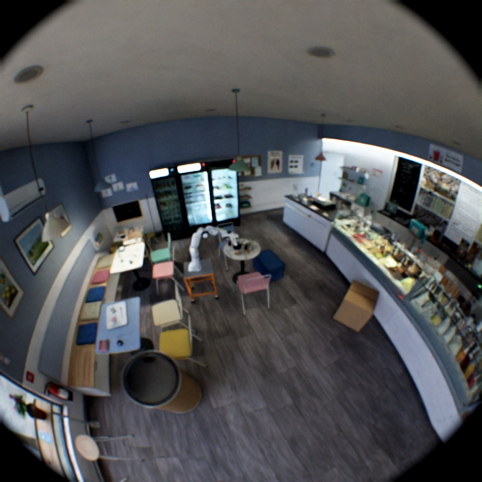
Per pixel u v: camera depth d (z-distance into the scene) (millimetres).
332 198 5434
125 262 2793
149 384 1069
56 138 1650
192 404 1377
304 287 3110
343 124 3939
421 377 952
